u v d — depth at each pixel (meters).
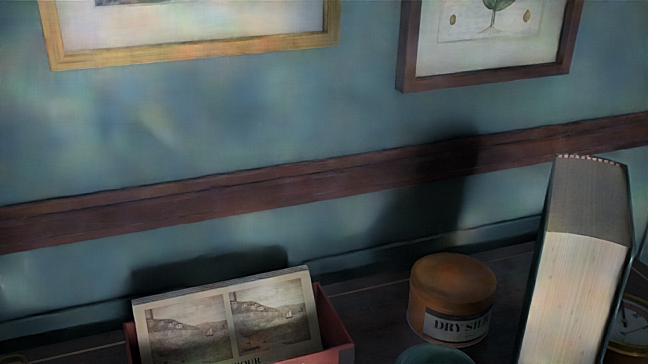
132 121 0.625
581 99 0.818
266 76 0.653
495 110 0.777
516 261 0.823
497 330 0.707
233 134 0.669
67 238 0.648
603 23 0.774
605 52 0.796
